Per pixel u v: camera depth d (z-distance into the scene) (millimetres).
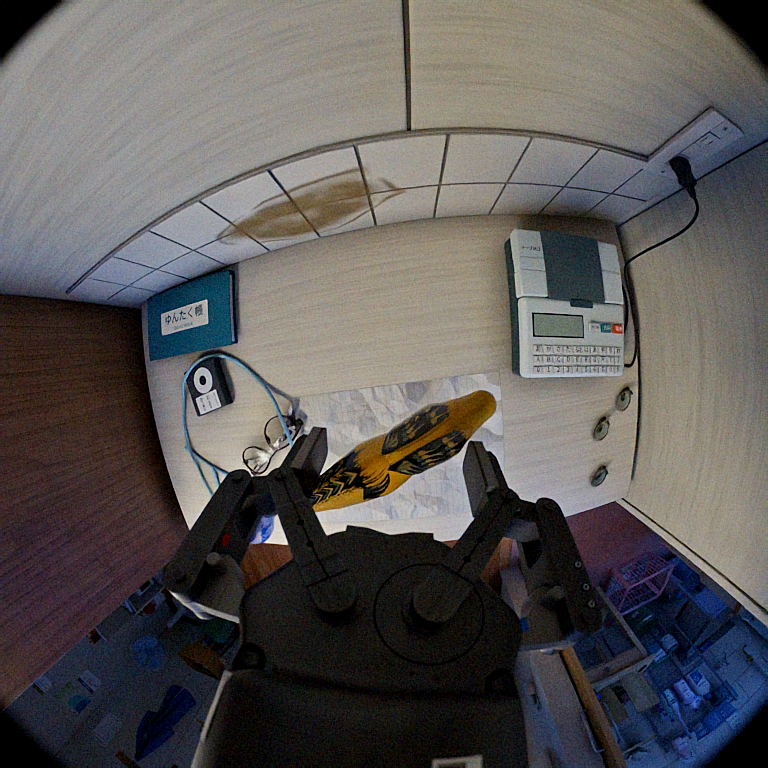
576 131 137
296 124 140
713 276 159
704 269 170
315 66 90
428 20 60
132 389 394
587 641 1092
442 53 85
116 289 287
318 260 347
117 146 87
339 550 74
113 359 351
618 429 328
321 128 150
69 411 250
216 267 350
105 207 138
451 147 178
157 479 421
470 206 290
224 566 65
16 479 135
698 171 112
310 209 261
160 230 207
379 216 304
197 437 400
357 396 362
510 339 334
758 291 96
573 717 321
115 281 264
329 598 53
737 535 114
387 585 64
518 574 1188
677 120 69
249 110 113
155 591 1431
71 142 57
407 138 166
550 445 343
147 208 172
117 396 356
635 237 283
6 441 131
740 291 122
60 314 233
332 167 195
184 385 372
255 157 165
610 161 156
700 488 199
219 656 1165
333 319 354
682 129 75
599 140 139
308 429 375
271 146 158
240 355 374
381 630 51
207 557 62
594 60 59
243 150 152
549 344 282
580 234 301
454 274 331
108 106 54
